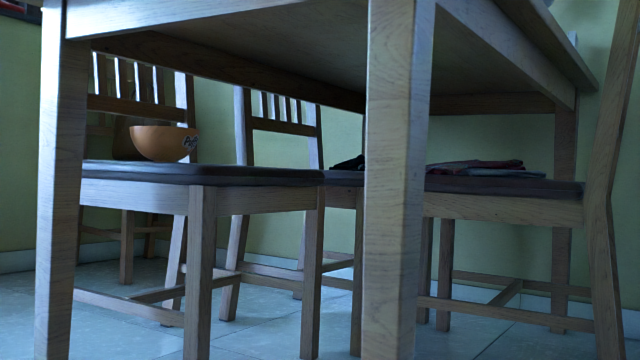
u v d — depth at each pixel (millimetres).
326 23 1035
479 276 1565
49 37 958
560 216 1110
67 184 969
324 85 1716
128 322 1569
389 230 609
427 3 621
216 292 1990
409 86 598
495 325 1707
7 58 2137
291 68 1507
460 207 1203
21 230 2214
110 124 2541
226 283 1367
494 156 1852
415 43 598
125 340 1407
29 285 1971
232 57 1355
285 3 694
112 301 1102
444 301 1219
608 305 1062
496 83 1602
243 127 1584
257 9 722
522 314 1143
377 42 618
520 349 1476
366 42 1171
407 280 613
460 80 1579
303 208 1257
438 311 1616
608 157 1064
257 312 1737
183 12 791
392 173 608
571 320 1100
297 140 2284
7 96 2143
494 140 1852
